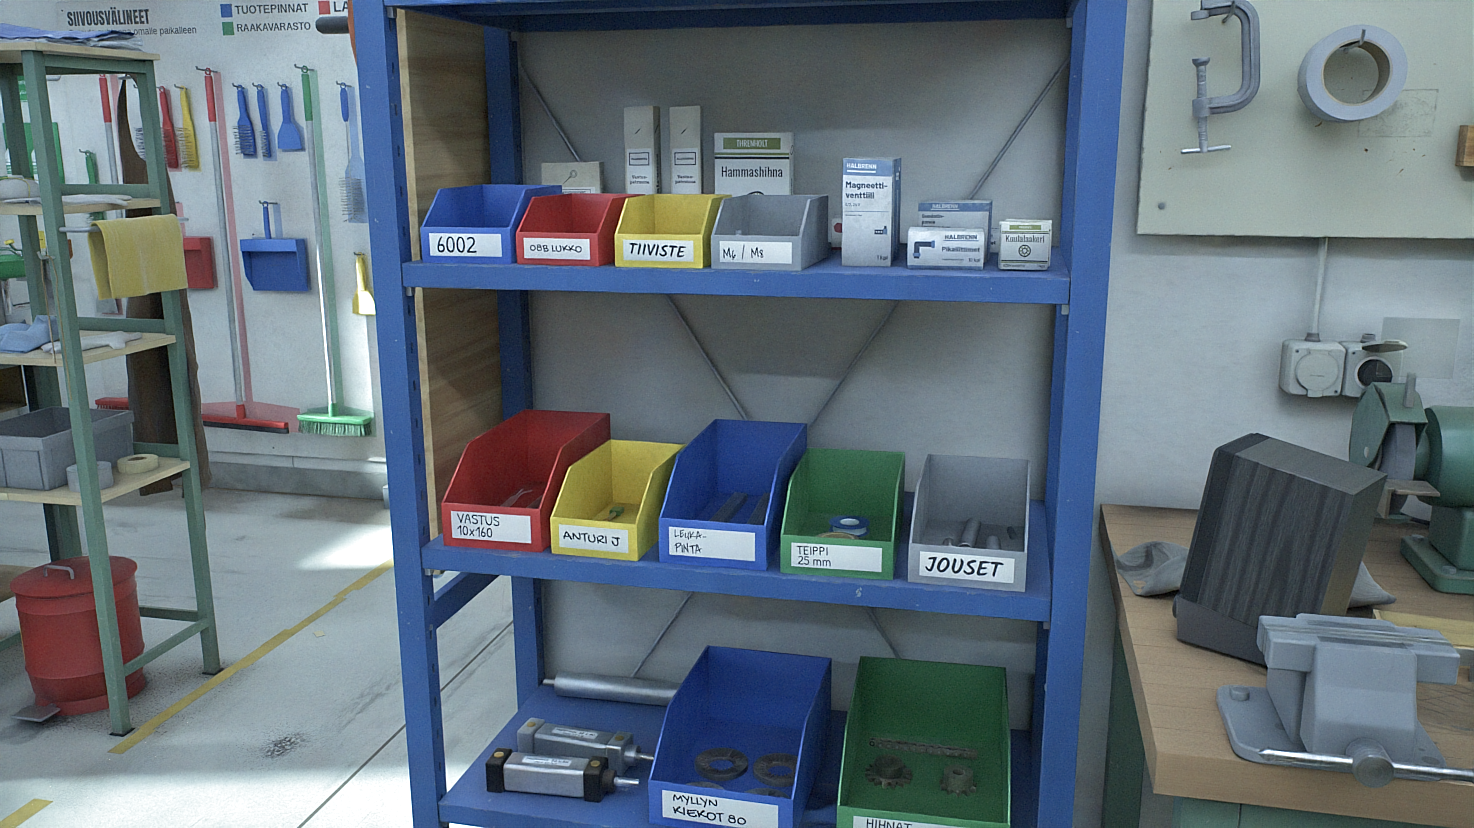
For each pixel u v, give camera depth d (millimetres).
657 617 1971
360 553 4092
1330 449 1668
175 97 4510
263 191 4512
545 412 1826
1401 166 1526
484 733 2853
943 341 1760
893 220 1475
